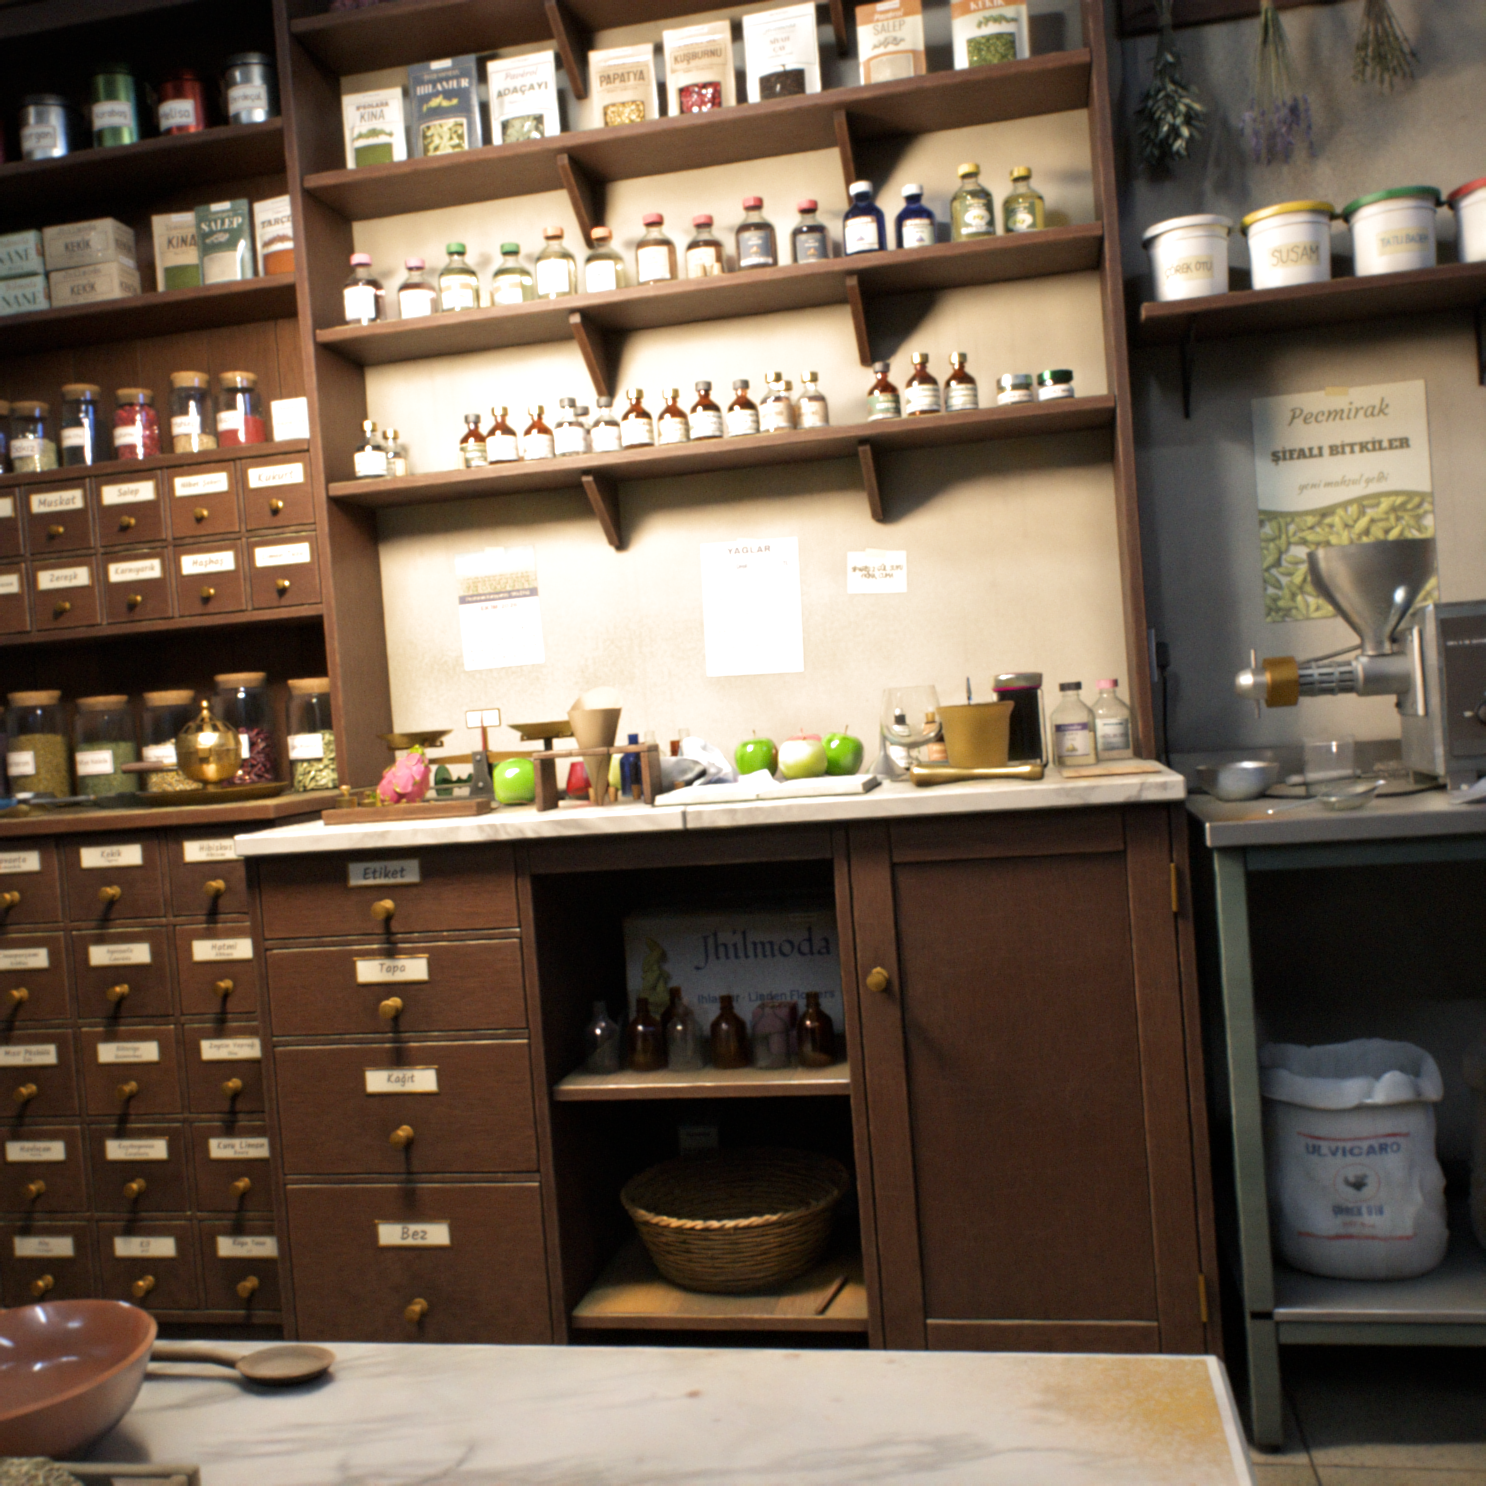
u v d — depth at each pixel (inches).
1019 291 93.19
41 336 102.58
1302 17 89.19
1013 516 93.79
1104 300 88.86
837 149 95.19
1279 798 79.48
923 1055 73.80
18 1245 90.72
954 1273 73.89
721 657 97.97
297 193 94.71
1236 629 91.30
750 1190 90.03
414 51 98.66
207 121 98.94
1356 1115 72.37
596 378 96.78
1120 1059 71.84
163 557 97.63
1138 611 85.43
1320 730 90.52
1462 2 87.36
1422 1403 74.57
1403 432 88.87
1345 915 90.63
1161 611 92.17
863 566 95.81
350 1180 80.22
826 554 96.32
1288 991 91.48
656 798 77.09
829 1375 30.42
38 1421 26.95
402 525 102.28
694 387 97.70
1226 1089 92.45
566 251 99.14
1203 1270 71.18
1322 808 72.46
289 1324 81.28
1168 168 91.09
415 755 88.55
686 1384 30.51
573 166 93.85
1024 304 93.16
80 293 99.65
